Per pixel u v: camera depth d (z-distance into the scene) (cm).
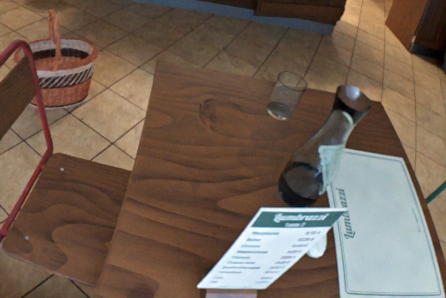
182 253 45.2
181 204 52.9
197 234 47.5
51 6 292.0
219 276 34.9
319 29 234.0
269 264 31.4
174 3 280.4
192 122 69.5
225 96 75.5
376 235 37.4
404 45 206.6
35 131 171.4
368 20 250.9
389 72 181.2
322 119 64.4
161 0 283.8
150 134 67.8
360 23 246.4
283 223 26.9
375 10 269.1
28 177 147.2
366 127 59.4
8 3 301.2
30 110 184.9
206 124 68.5
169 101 75.9
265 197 50.9
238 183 54.7
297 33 236.8
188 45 230.7
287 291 35.6
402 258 31.7
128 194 56.1
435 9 170.5
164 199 54.3
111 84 199.9
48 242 76.7
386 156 50.6
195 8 274.7
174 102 75.5
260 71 199.4
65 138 166.3
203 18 263.6
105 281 43.0
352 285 32.1
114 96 190.7
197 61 213.9
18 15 280.6
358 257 35.5
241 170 57.0
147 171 60.0
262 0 221.3
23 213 84.4
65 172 95.4
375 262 33.5
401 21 213.9
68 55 197.8
